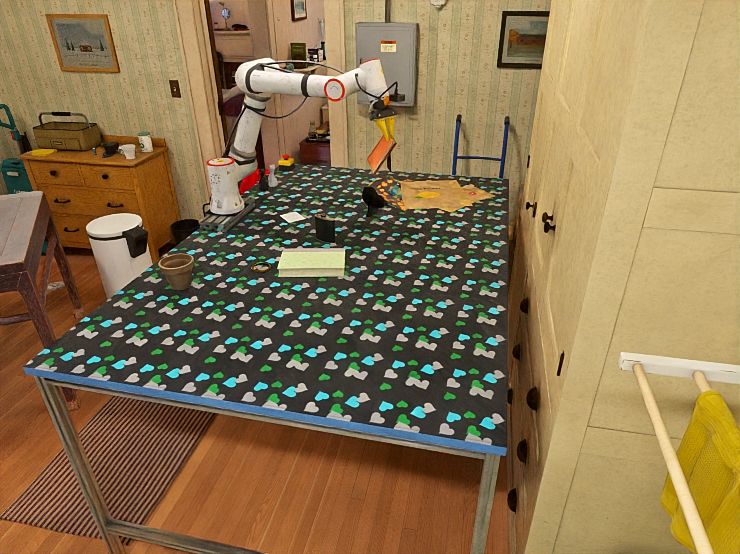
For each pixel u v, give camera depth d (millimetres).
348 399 1303
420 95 3261
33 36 3585
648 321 1092
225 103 5296
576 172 1368
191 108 3581
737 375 789
